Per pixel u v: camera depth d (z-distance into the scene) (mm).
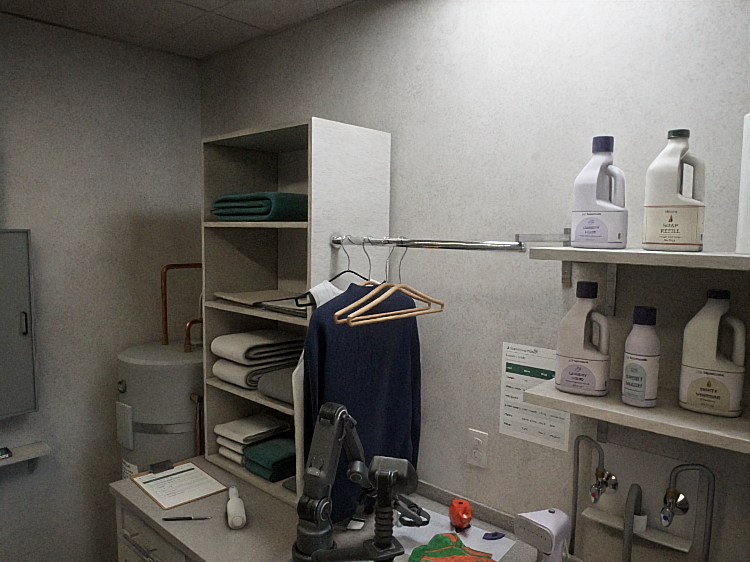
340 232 1721
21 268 2077
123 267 2466
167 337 2434
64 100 2230
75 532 2386
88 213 2337
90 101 2306
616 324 1414
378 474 974
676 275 1312
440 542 1471
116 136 2398
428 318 1822
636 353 1182
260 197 1808
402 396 1745
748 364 1220
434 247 1444
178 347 2369
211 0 1944
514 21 1554
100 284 2396
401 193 1869
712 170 1247
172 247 2634
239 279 2166
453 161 1721
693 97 1263
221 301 2015
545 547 1175
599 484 1395
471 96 1663
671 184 1154
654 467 1363
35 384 2136
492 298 1656
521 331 1598
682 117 1282
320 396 1536
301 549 1341
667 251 1178
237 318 2172
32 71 2135
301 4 1977
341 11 2008
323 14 2054
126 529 1887
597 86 1410
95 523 2449
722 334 1252
